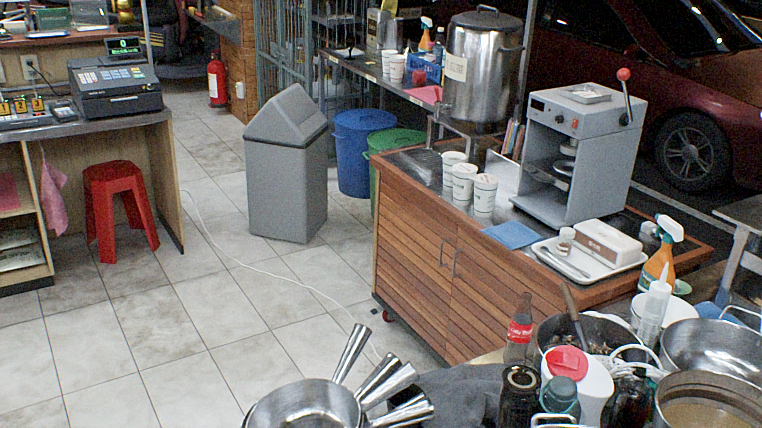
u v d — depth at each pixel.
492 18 2.520
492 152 2.562
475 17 2.527
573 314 1.688
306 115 3.614
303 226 3.727
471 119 2.612
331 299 3.312
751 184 4.780
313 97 4.684
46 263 3.332
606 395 1.309
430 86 3.496
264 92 5.418
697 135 5.136
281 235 3.799
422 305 2.719
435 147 2.890
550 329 1.717
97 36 3.309
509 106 2.631
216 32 5.543
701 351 1.722
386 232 2.847
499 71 2.525
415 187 2.528
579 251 2.118
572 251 2.116
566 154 2.253
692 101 4.963
